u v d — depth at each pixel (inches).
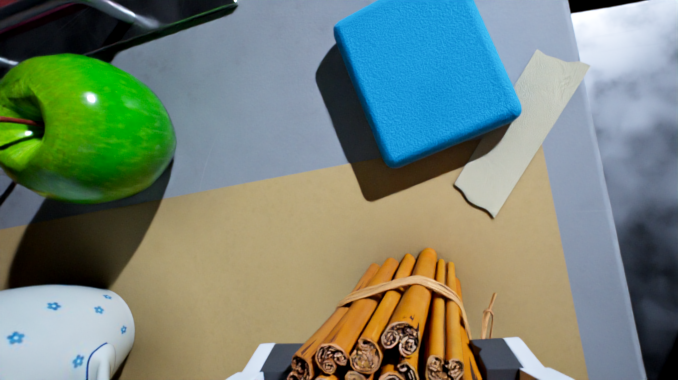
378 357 3.11
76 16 9.13
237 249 7.92
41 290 7.14
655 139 11.98
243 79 7.98
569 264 6.20
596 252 6.09
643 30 12.11
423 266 5.41
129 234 8.73
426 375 2.97
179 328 8.30
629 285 12.13
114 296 8.54
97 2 7.70
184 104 8.39
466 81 6.10
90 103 5.89
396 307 3.85
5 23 7.83
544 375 3.18
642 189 12.06
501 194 6.43
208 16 8.24
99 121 5.94
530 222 6.33
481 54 6.04
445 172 6.74
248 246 7.84
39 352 6.11
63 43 9.24
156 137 6.92
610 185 12.31
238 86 8.01
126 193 7.04
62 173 5.90
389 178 7.02
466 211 6.63
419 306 3.62
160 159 7.17
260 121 7.85
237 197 7.93
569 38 6.24
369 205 7.12
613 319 6.01
